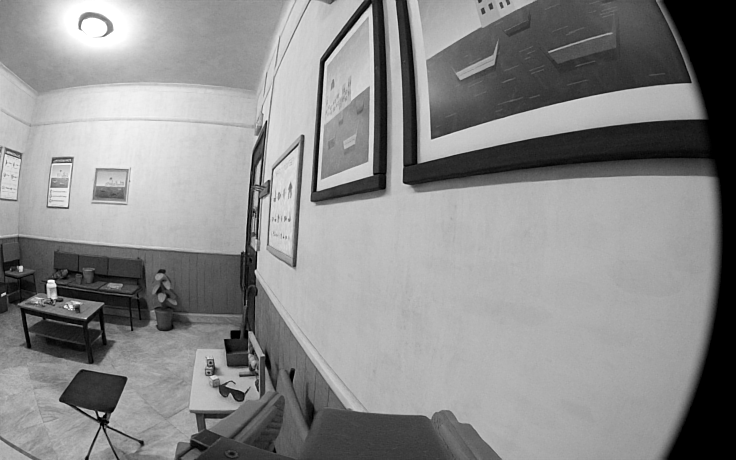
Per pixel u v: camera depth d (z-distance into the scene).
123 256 2.899
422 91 0.395
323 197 0.787
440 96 0.354
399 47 0.460
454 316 0.330
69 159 2.486
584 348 0.141
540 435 0.159
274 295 1.466
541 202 0.212
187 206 3.213
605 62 0.098
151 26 1.732
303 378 0.918
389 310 0.482
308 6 1.207
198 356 1.485
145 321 2.932
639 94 0.068
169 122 3.048
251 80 3.062
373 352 0.519
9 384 0.741
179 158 3.137
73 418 0.949
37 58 1.345
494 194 0.277
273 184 1.655
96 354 1.819
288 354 1.131
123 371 1.745
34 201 2.254
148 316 3.034
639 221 0.093
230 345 1.643
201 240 3.299
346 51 0.692
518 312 0.232
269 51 2.410
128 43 1.877
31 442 0.512
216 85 3.145
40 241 2.327
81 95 2.460
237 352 1.632
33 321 1.764
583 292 0.155
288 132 1.386
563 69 0.153
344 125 0.694
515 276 0.242
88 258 2.615
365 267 0.578
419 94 0.403
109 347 2.036
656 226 0.073
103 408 0.788
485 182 0.291
